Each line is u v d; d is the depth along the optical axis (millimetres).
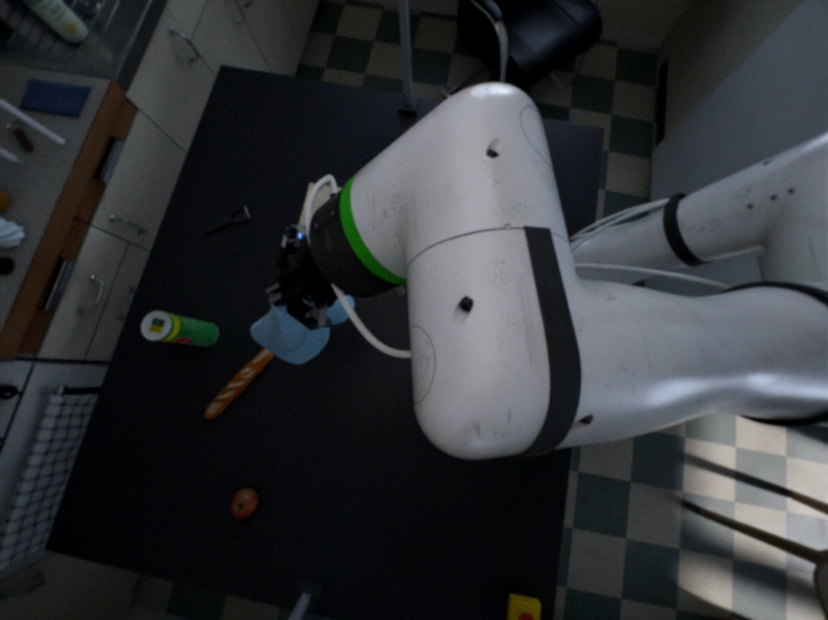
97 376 1036
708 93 1502
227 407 870
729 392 202
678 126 1640
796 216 344
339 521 819
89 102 899
